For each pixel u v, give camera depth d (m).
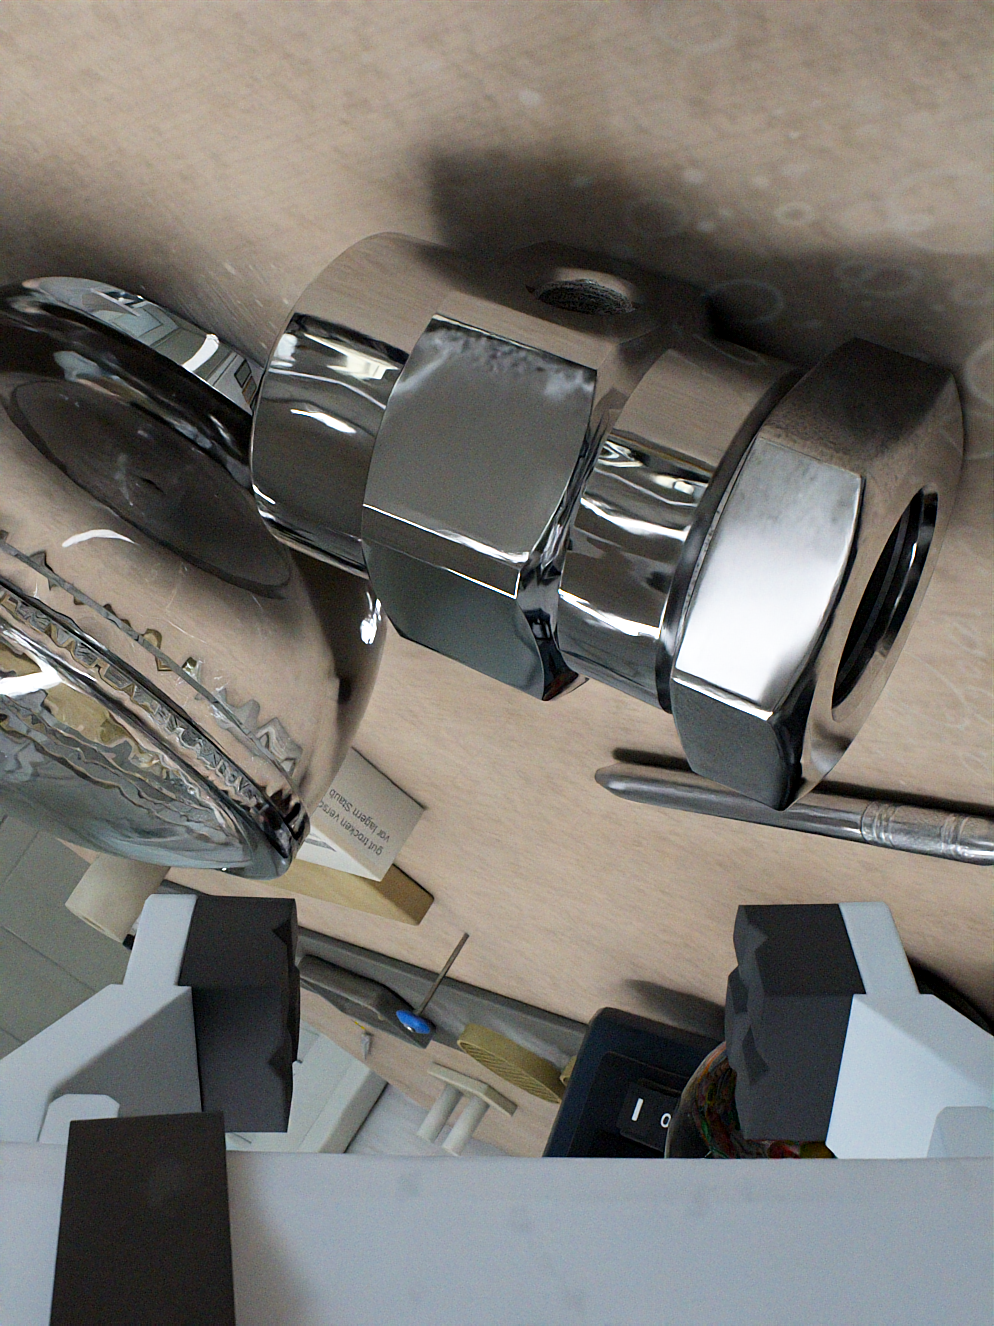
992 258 0.191
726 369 0.215
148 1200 0.119
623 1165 0.123
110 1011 0.155
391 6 0.216
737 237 0.218
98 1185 0.121
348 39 0.228
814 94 0.185
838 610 0.198
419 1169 0.124
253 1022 0.160
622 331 0.215
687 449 0.209
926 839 0.329
